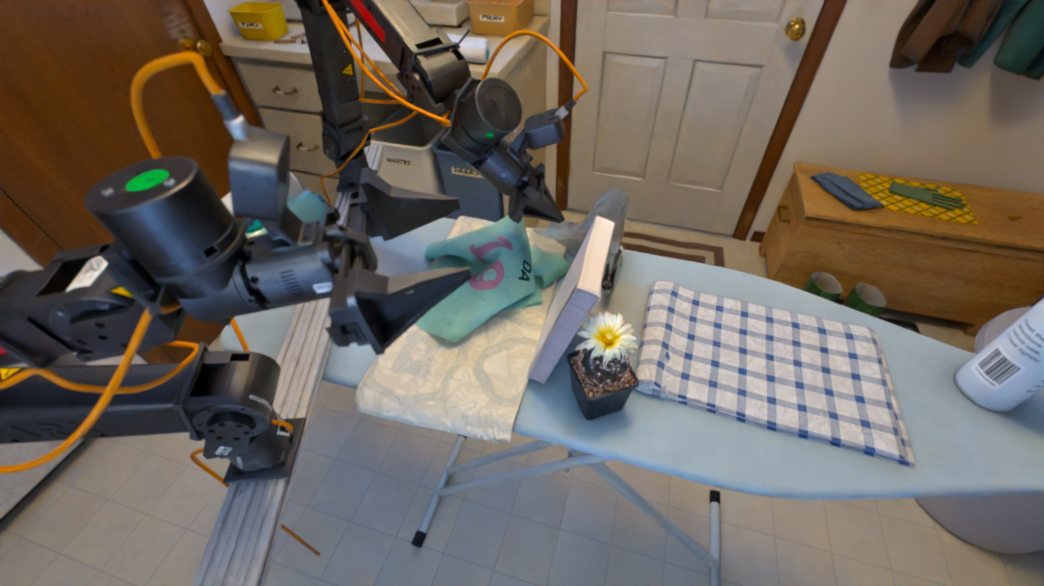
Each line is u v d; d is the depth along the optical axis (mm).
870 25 1508
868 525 1293
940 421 548
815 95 1696
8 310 293
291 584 1201
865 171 1783
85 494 1370
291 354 601
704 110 1848
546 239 795
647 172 2111
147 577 1214
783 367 599
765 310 672
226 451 425
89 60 1225
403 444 1476
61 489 1381
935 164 1744
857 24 1516
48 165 1184
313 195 825
